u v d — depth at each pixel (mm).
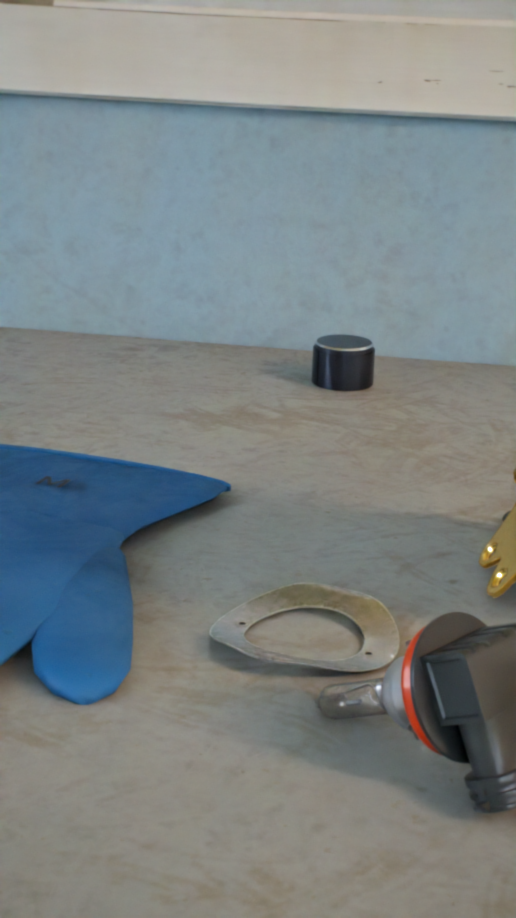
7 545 440
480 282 666
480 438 574
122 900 301
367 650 403
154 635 409
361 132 654
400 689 343
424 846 321
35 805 331
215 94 653
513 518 455
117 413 588
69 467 511
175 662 395
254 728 364
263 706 375
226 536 475
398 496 513
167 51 651
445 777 347
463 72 634
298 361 664
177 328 695
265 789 340
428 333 677
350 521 491
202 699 377
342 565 457
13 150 682
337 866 313
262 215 672
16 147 681
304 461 543
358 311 679
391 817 331
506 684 330
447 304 671
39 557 434
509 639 334
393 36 634
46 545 443
